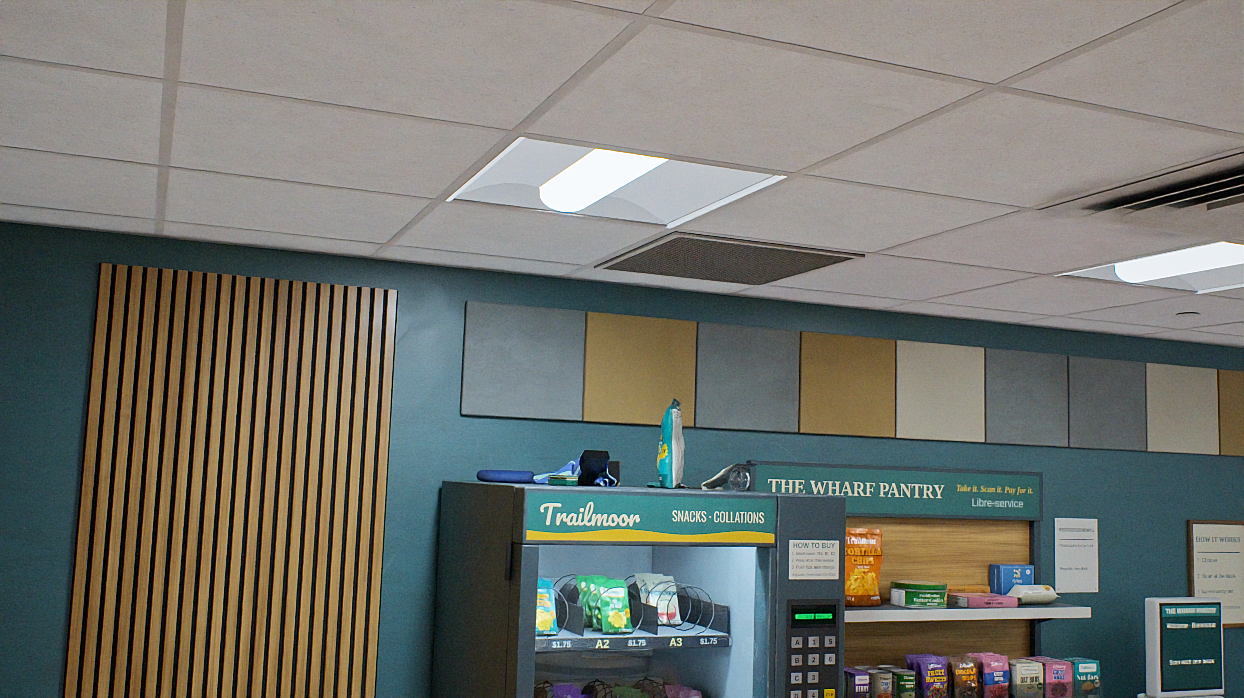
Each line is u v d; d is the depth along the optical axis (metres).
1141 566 4.556
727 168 2.505
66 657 3.097
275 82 1.938
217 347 3.307
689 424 3.844
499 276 3.668
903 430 4.163
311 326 3.412
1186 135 2.053
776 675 2.955
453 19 1.643
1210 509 4.725
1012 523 4.294
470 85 1.921
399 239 3.221
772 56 1.744
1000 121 2.013
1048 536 4.396
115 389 3.195
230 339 3.334
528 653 2.716
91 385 3.173
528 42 1.721
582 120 2.090
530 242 3.201
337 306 3.446
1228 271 3.442
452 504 3.367
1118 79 1.788
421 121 2.124
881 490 4.036
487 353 3.604
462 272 3.624
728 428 3.900
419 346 3.550
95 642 3.116
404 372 3.525
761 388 3.959
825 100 1.935
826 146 2.198
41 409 3.139
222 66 1.869
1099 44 1.649
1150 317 4.157
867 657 4.004
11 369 3.121
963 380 4.284
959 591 4.071
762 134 2.136
